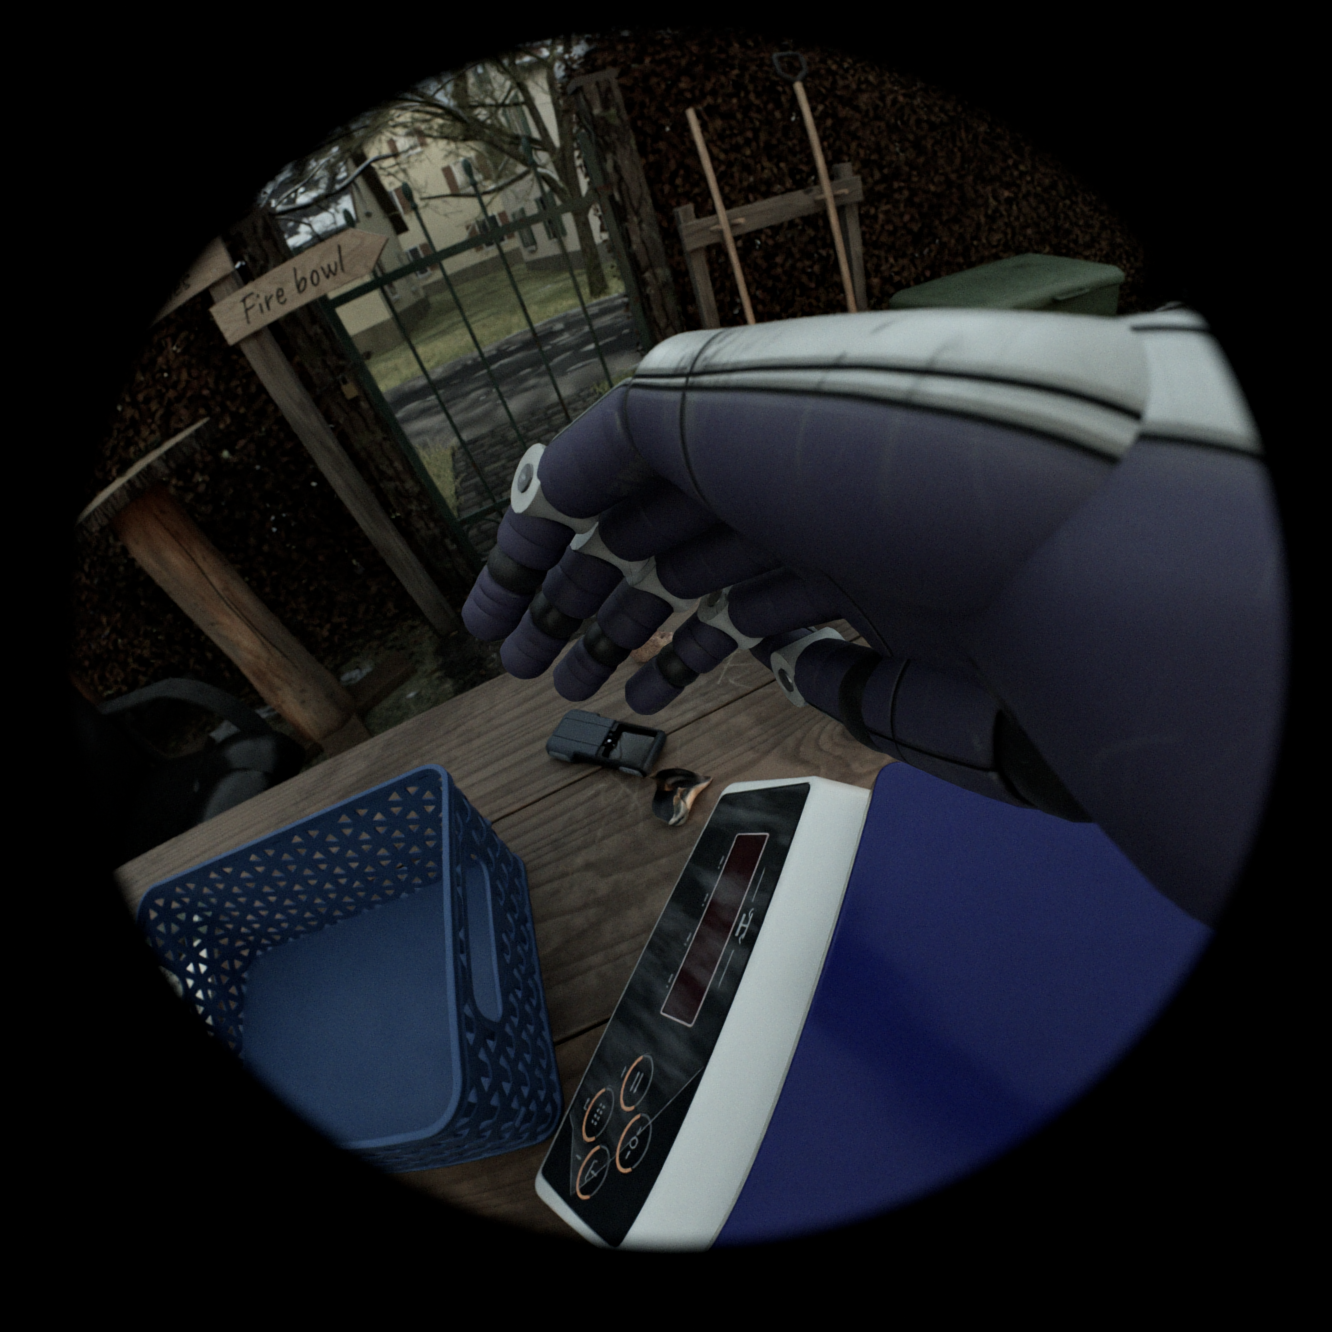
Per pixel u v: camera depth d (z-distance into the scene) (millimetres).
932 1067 160
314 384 1690
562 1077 277
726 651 149
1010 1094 146
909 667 88
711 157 1880
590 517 102
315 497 2075
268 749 976
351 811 325
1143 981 155
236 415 1672
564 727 453
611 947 327
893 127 1905
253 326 1279
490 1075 213
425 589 1940
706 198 1927
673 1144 183
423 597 1954
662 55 1438
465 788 456
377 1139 175
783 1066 192
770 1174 150
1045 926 181
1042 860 198
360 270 1271
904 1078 161
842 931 202
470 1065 201
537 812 418
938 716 78
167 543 1254
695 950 259
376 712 1827
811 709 418
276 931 366
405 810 339
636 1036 242
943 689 78
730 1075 195
